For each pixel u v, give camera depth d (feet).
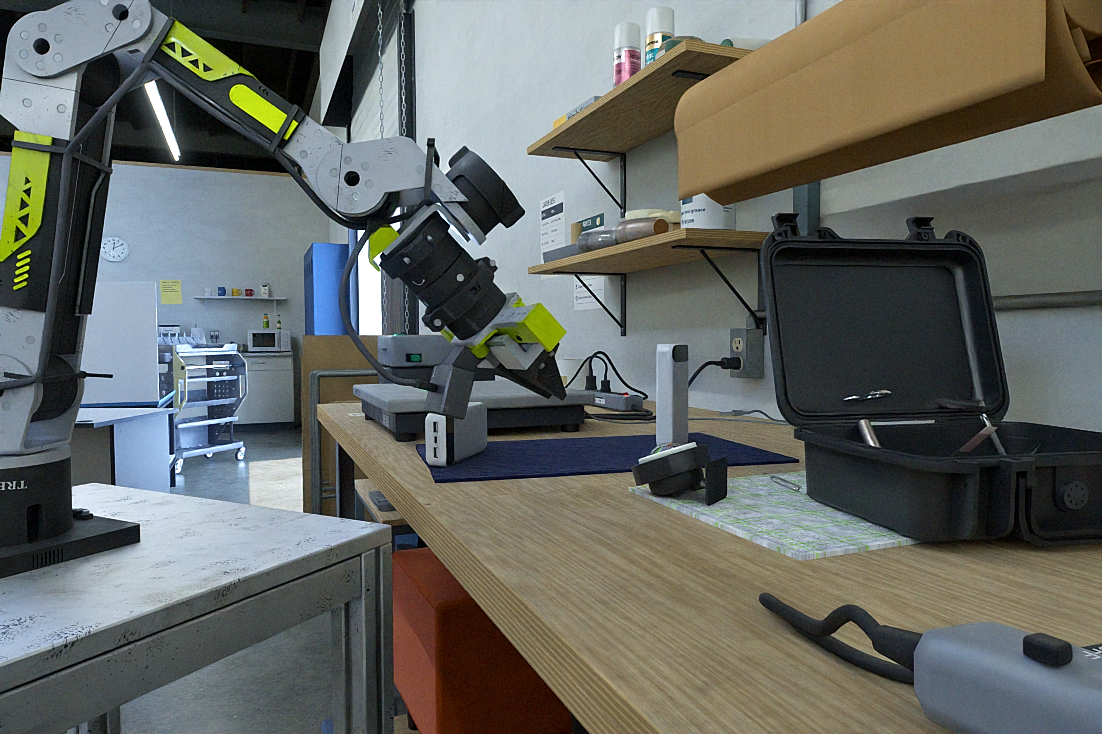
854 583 1.626
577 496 2.519
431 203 1.953
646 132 5.997
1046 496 1.902
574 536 2.017
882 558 1.806
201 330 27.839
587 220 7.440
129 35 1.836
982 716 0.853
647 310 6.366
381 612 2.198
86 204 1.987
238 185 28.976
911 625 1.391
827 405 2.592
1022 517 1.812
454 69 11.969
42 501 1.915
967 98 2.390
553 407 4.149
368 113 19.046
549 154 6.699
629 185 6.617
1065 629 1.372
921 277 2.773
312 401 10.674
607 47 6.960
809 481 2.350
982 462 1.814
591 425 4.517
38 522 1.930
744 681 1.169
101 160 2.025
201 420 21.255
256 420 27.751
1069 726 0.774
